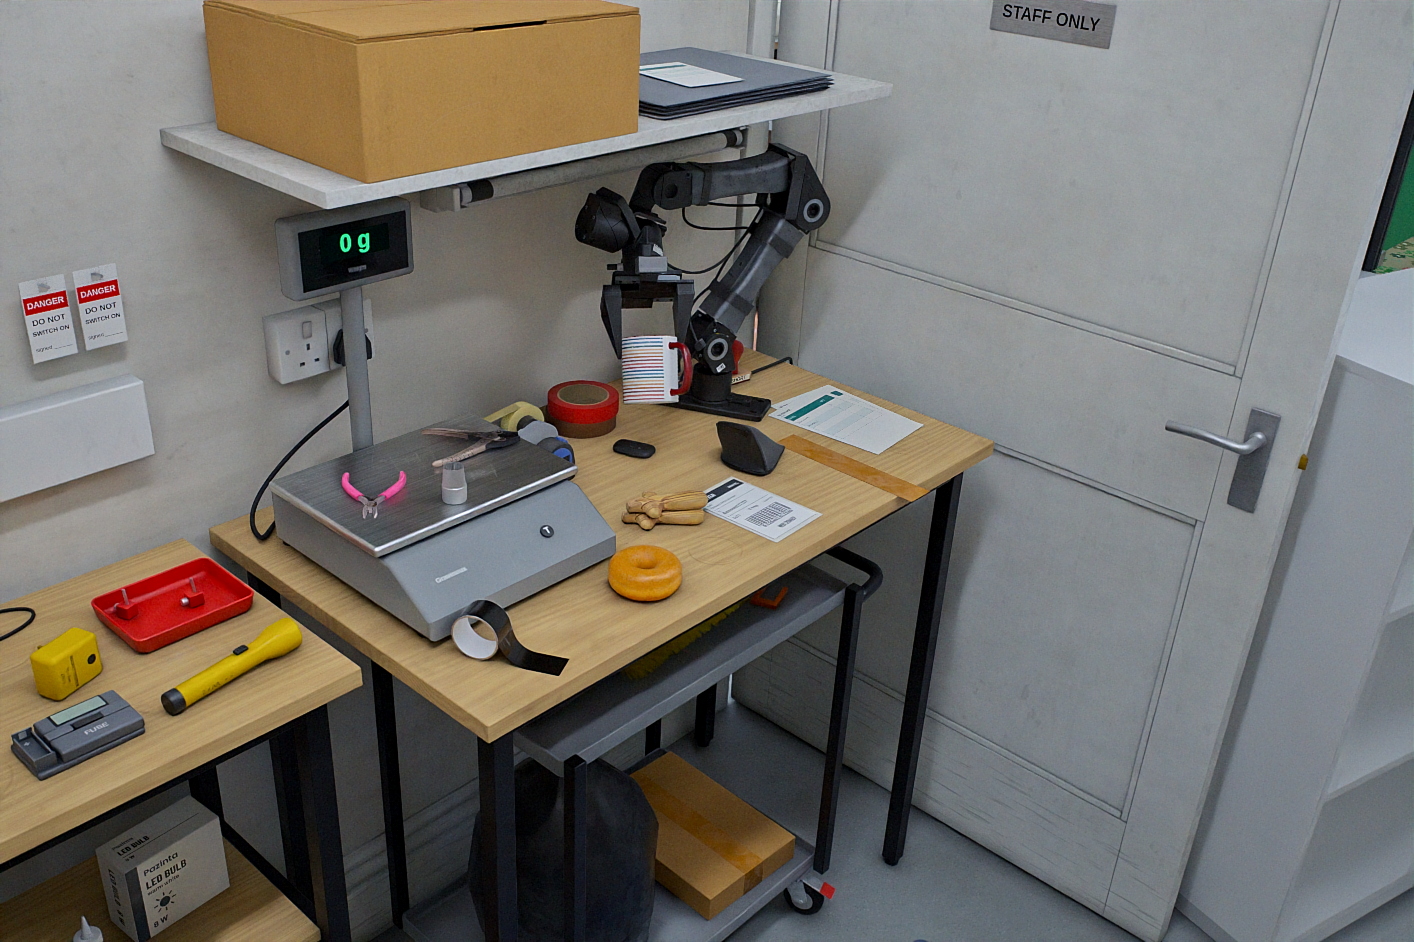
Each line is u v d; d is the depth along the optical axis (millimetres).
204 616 1516
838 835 2566
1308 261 1792
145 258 1564
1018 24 1975
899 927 2363
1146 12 1843
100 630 1520
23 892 1683
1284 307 1833
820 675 2709
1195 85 1829
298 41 1361
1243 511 1969
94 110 1461
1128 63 1883
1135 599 2155
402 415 1945
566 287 2108
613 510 1835
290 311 1732
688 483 1918
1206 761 2150
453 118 1411
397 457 1717
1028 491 2230
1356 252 1747
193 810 1661
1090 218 1997
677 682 1869
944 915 2395
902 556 2467
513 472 1696
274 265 1698
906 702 2333
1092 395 2080
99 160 1484
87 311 1511
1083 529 2180
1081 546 2193
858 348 2370
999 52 2012
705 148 2130
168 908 1634
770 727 2854
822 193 2048
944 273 2206
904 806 2427
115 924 1644
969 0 2019
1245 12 1754
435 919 2180
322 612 1584
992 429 2229
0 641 1491
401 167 1383
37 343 1480
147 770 1313
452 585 1540
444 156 1419
